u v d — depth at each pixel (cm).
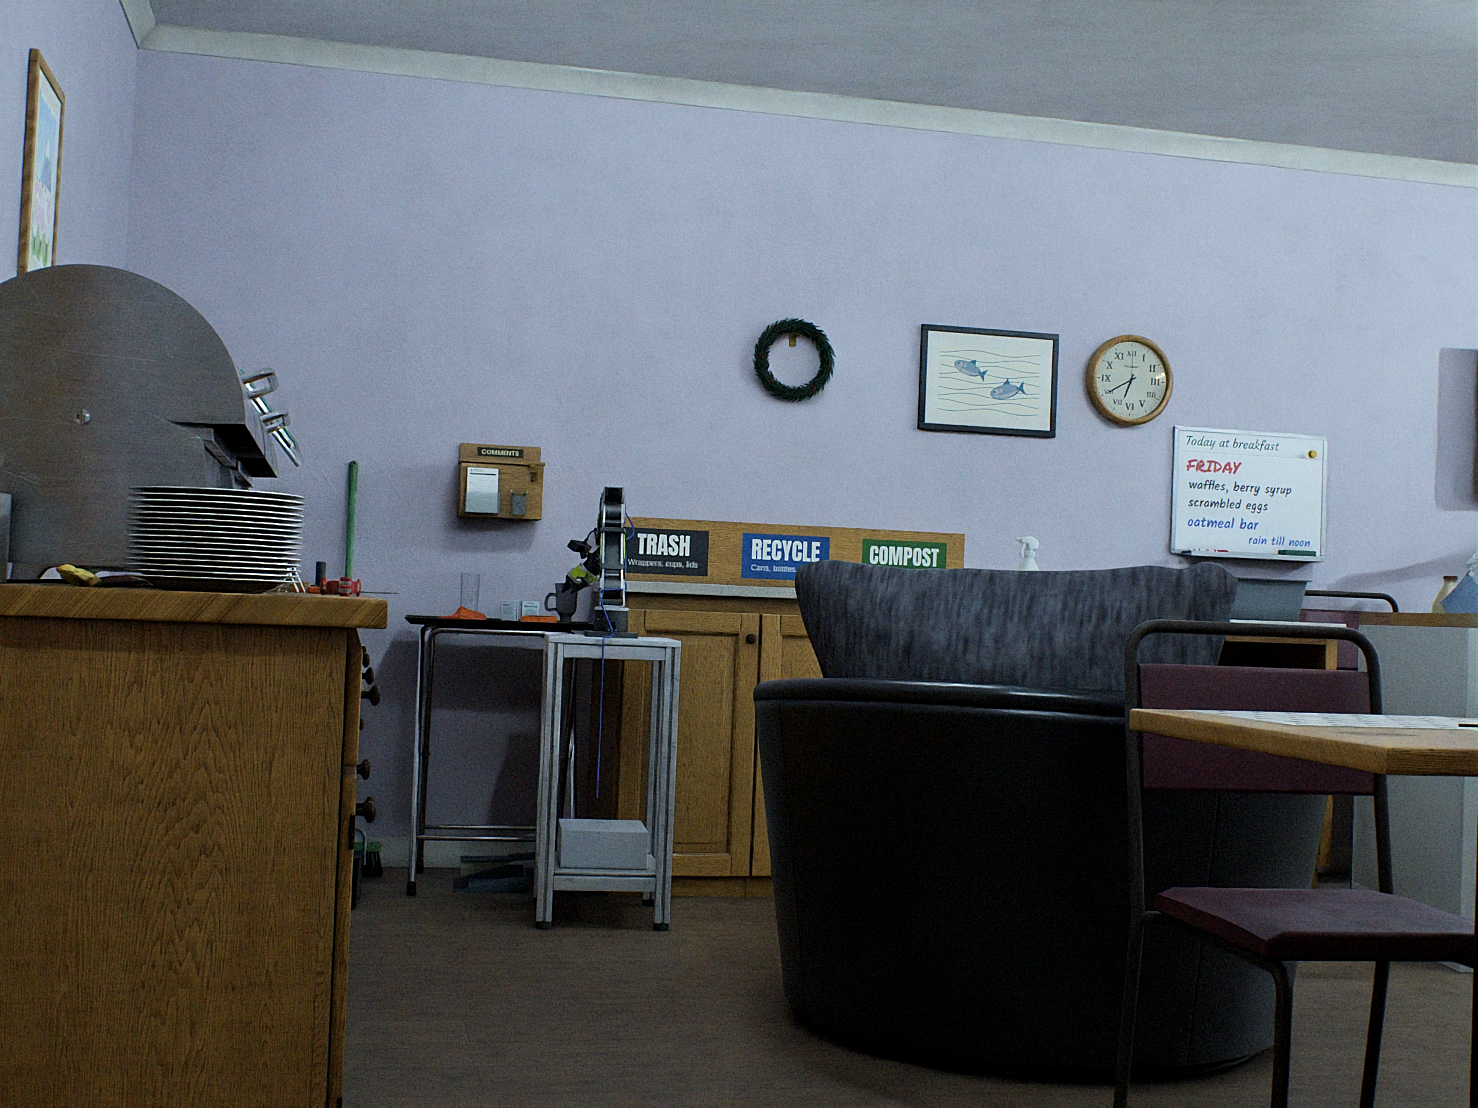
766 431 579.2
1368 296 630.0
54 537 249.9
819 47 532.7
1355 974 438.0
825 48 533.4
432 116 557.3
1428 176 634.6
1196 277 615.1
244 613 216.4
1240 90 558.1
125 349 254.4
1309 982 425.9
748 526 574.8
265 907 218.1
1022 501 598.6
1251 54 522.6
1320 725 213.2
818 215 584.9
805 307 583.2
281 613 217.4
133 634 215.4
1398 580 629.9
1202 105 576.0
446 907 481.5
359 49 547.7
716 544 572.3
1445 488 635.1
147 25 529.4
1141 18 495.4
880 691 327.4
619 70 563.8
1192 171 615.7
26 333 251.4
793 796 350.5
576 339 565.9
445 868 550.2
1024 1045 322.1
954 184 595.9
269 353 544.4
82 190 447.1
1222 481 614.2
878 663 346.6
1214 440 613.9
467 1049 331.4
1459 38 500.8
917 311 591.8
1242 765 278.0
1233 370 617.4
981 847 320.5
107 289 254.1
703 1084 313.8
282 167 546.6
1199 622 282.5
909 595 346.5
